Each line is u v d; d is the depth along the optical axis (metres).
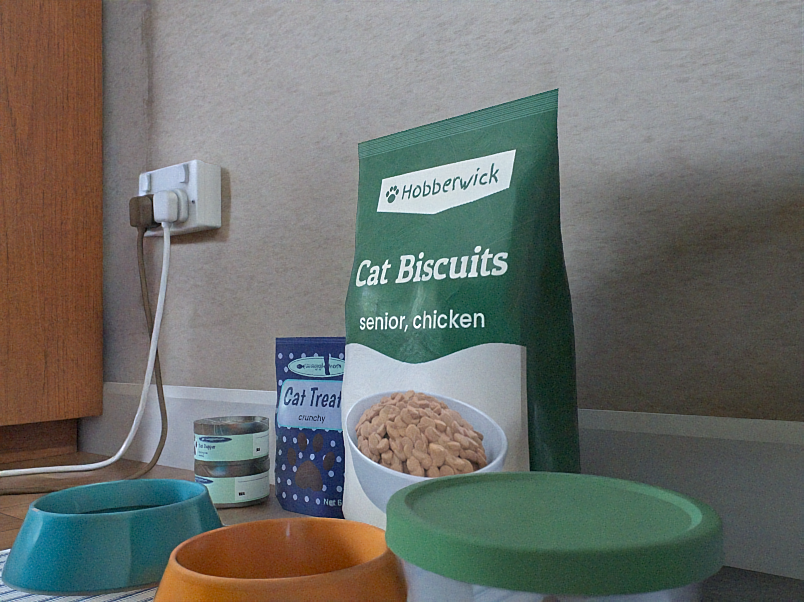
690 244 0.502
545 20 0.577
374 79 0.689
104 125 0.997
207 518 0.495
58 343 0.916
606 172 0.542
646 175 0.523
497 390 0.445
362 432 0.519
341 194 0.713
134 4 0.956
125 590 0.440
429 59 0.648
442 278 0.482
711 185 0.495
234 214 0.817
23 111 0.897
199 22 0.866
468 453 0.457
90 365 0.945
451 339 0.469
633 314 0.526
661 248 0.515
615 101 0.539
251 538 0.422
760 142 0.476
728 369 0.485
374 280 0.530
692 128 0.503
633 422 0.515
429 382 0.477
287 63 0.767
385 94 0.680
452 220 0.494
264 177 0.786
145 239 0.928
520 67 0.590
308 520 0.431
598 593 0.203
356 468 0.528
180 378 0.874
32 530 0.460
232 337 0.814
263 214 0.785
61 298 0.921
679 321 0.506
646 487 0.284
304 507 0.621
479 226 0.480
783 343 0.465
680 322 0.505
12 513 0.650
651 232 0.519
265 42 0.790
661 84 0.518
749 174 0.480
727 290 0.487
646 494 0.280
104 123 0.997
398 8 0.672
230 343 0.816
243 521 0.603
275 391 0.765
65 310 0.924
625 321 0.530
